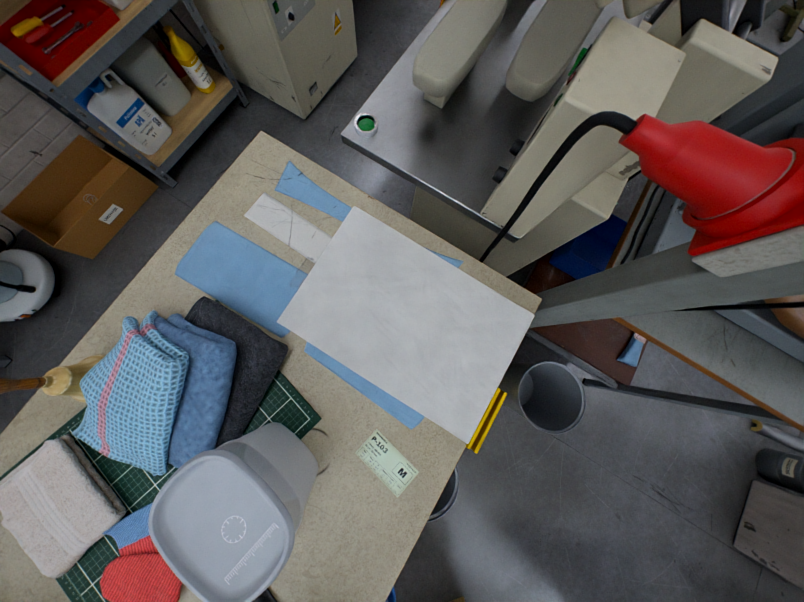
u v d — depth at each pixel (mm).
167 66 1193
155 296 474
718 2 359
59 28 912
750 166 195
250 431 438
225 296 479
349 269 498
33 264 1185
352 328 479
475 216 537
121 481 417
